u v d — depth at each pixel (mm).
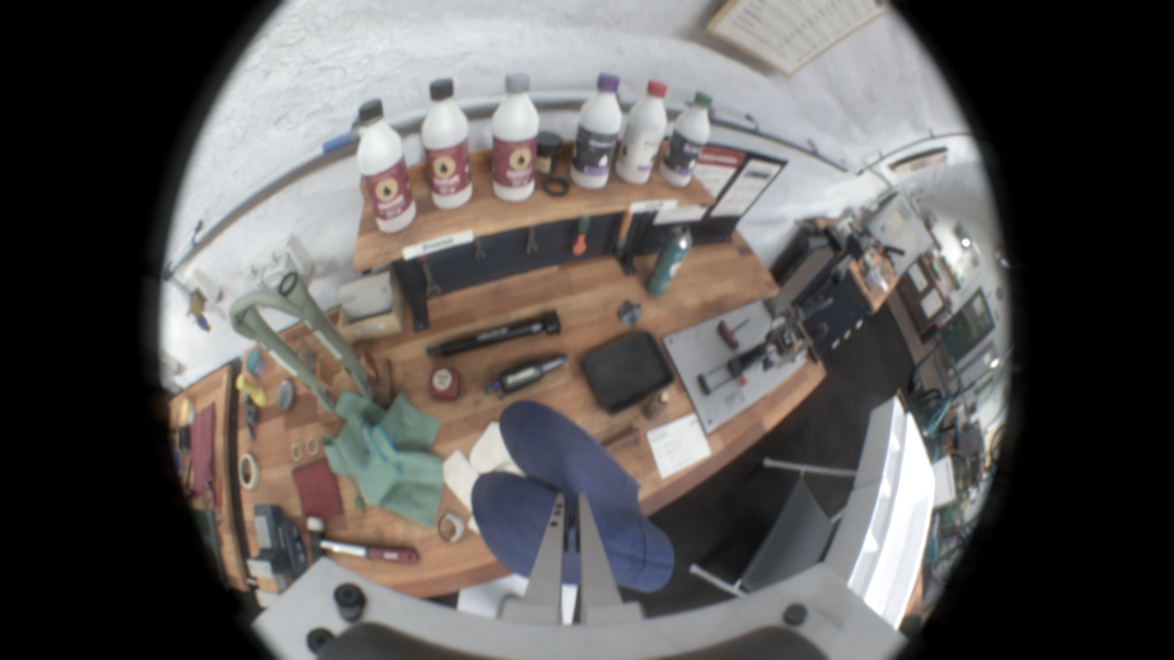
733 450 673
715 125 687
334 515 417
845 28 219
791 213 1475
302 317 315
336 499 433
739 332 844
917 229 1409
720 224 984
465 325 709
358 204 499
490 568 467
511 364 684
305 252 496
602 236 743
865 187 1413
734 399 730
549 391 671
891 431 641
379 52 240
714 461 653
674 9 318
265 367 505
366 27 189
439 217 370
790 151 858
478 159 425
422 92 355
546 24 327
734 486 1446
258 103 140
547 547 92
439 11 234
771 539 1070
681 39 395
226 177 174
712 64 461
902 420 680
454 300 736
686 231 682
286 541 308
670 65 459
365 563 394
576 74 443
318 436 489
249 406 419
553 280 820
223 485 280
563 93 431
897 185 1501
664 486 609
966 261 2166
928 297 2697
